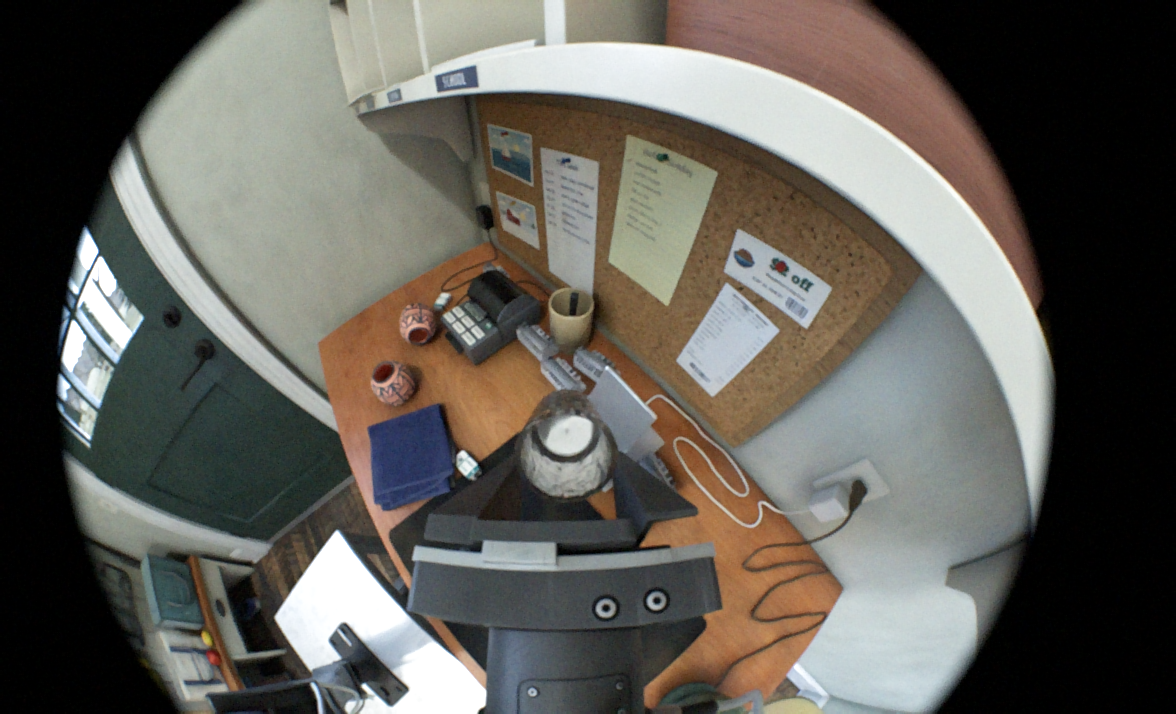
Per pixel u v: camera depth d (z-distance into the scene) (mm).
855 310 171
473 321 551
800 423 306
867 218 120
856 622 279
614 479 170
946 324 93
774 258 219
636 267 390
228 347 450
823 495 286
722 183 215
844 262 159
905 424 165
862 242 134
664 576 74
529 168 424
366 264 632
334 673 203
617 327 520
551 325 534
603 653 64
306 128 292
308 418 797
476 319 553
